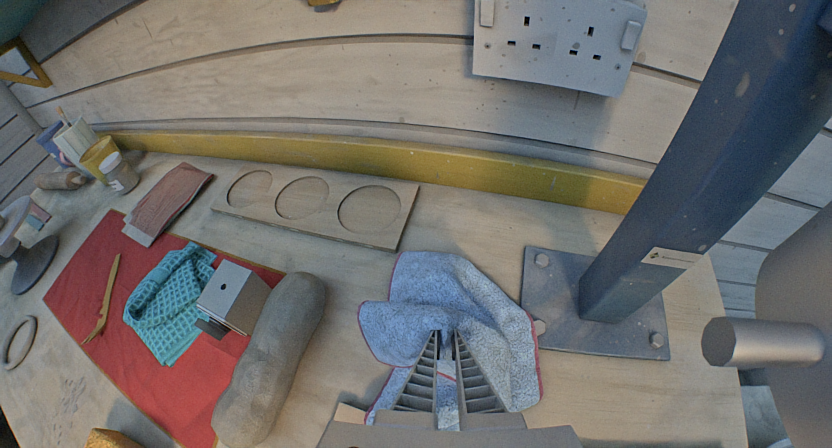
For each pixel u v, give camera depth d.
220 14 0.291
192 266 0.325
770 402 0.465
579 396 0.233
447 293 0.262
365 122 0.396
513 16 0.213
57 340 0.260
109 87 0.444
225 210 0.402
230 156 0.493
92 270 0.344
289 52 0.325
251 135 0.439
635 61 0.233
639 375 0.235
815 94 0.064
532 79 0.253
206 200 0.434
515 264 0.333
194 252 0.360
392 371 0.259
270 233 0.381
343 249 0.360
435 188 0.417
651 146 0.297
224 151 0.486
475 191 0.409
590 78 0.234
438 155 0.378
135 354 0.262
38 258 0.340
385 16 0.271
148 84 0.415
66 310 0.293
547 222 0.368
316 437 0.223
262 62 0.343
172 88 0.412
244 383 0.207
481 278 0.301
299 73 0.348
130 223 0.405
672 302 0.279
